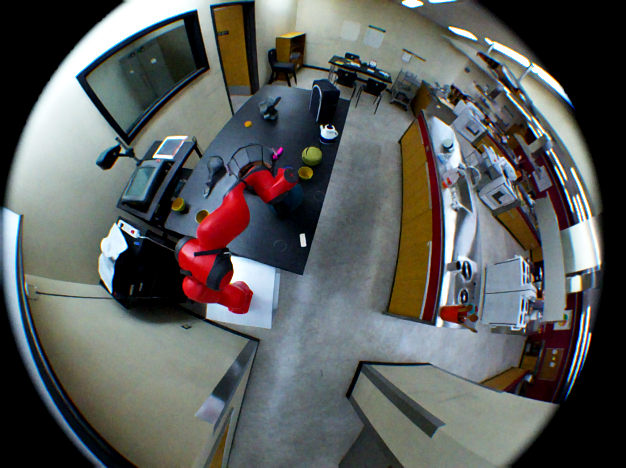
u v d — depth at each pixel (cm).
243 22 97.5
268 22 122.0
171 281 160.7
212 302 58.6
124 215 108.9
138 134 88.8
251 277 110.1
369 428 93.9
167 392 44.1
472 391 71.5
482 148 307.4
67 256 46.3
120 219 86.9
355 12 118.3
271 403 154.3
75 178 41.7
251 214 110.7
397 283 183.3
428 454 30.6
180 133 143.2
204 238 42.1
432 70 194.2
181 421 32.5
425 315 120.5
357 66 222.5
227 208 47.4
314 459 128.1
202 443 26.8
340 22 157.8
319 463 125.1
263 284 109.8
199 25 50.7
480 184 259.8
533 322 116.4
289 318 182.2
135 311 96.5
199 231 42.2
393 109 297.6
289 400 157.5
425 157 171.1
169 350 78.6
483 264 227.3
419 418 59.7
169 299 139.9
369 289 197.2
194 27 49.9
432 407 66.6
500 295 170.6
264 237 108.1
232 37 124.9
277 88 149.1
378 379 127.3
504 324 140.3
